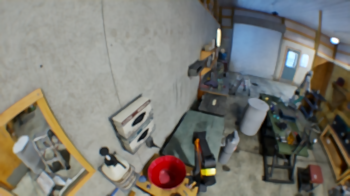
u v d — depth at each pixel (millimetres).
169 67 1003
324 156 1134
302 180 960
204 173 520
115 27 434
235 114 2933
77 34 296
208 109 1666
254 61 5428
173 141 1189
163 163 901
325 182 673
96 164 473
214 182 490
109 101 512
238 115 2888
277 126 1682
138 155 833
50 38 213
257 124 2034
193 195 710
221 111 1612
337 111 1218
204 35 1990
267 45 4694
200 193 1366
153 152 1057
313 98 2377
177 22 942
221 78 2780
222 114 1552
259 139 2117
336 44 2005
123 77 563
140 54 637
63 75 293
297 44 3748
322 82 1994
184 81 1448
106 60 447
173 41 961
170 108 1217
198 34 1616
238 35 5207
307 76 1612
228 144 1523
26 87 176
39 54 195
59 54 260
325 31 2036
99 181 490
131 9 474
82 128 395
